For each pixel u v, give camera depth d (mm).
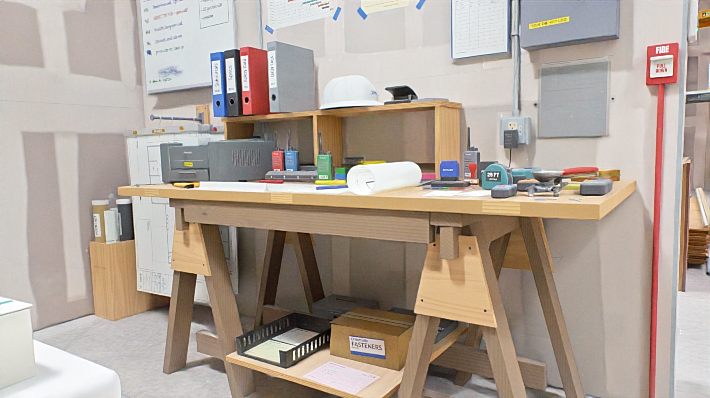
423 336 1416
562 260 1850
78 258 2874
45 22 2694
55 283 2777
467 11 1935
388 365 1687
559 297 1869
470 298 1312
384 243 2275
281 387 1983
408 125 2147
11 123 2576
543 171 1236
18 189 2612
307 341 1790
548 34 1720
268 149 2255
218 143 2010
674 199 1636
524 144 1841
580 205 1090
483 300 1292
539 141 1853
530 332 1943
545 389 1737
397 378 1617
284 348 1875
